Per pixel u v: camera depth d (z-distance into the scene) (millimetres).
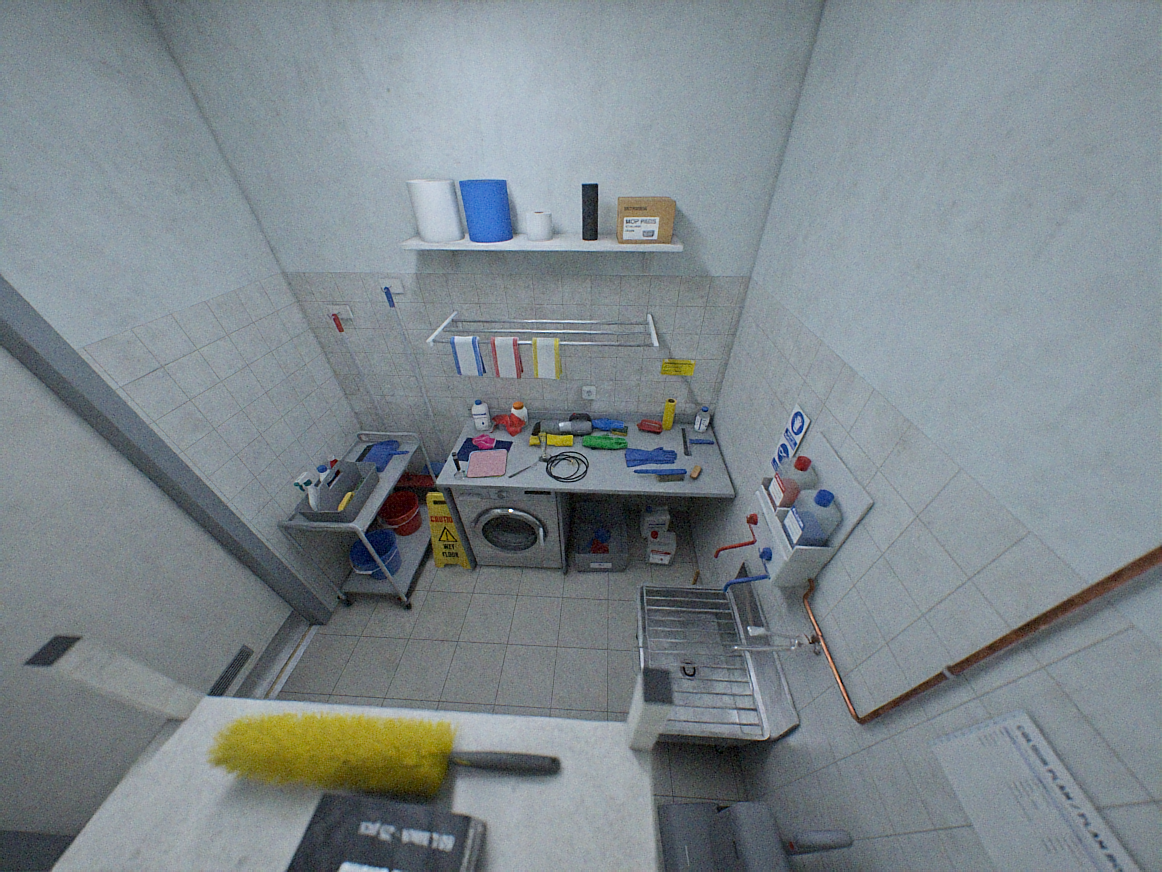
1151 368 463
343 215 1678
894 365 872
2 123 988
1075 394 537
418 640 2143
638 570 2493
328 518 1793
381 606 2304
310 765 496
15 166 1012
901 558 836
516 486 1881
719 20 1240
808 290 1253
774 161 1473
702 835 1477
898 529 847
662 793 1631
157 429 1353
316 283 1885
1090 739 509
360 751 505
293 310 1927
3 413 1056
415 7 1257
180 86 1393
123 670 509
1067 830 524
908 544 818
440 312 1950
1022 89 618
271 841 486
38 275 1059
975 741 654
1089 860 500
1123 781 477
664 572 2480
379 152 1521
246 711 598
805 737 1193
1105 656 497
